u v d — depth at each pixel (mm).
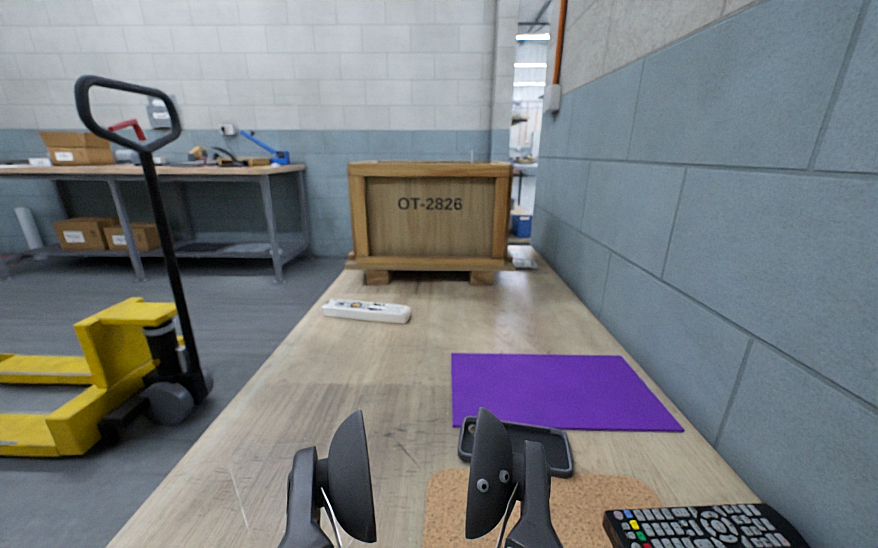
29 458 1215
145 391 1304
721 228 493
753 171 442
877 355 313
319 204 3327
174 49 2928
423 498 424
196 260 3412
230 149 3114
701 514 383
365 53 2906
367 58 2917
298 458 111
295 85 2996
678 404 579
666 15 622
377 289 1066
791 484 390
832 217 351
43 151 3223
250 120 3096
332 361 700
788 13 399
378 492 432
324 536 88
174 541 377
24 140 3195
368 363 694
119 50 2939
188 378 1349
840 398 342
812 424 368
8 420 1270
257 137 3141
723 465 471
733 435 468
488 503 103
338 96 3017
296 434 519
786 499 395
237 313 2304
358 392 610
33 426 1243
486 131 3082
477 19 2810
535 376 648
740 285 460
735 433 465
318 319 874
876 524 313
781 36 407
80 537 968
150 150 1108
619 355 716
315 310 924
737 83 468
